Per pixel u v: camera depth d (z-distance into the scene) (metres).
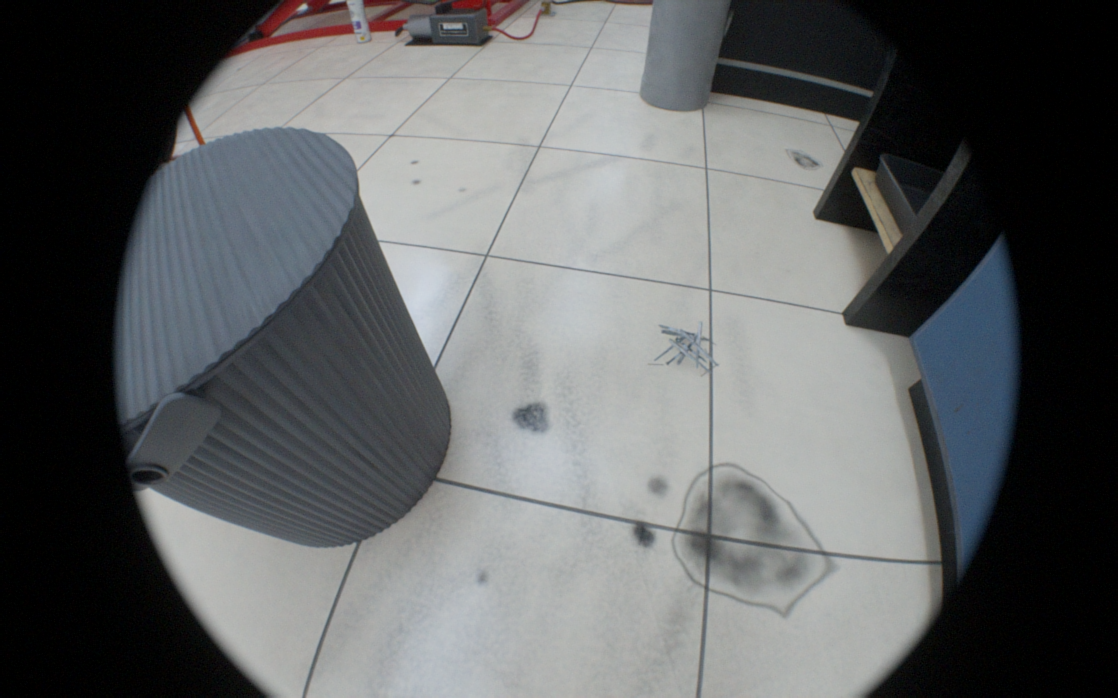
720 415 0.546
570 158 0.918
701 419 0.543
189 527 0.437
